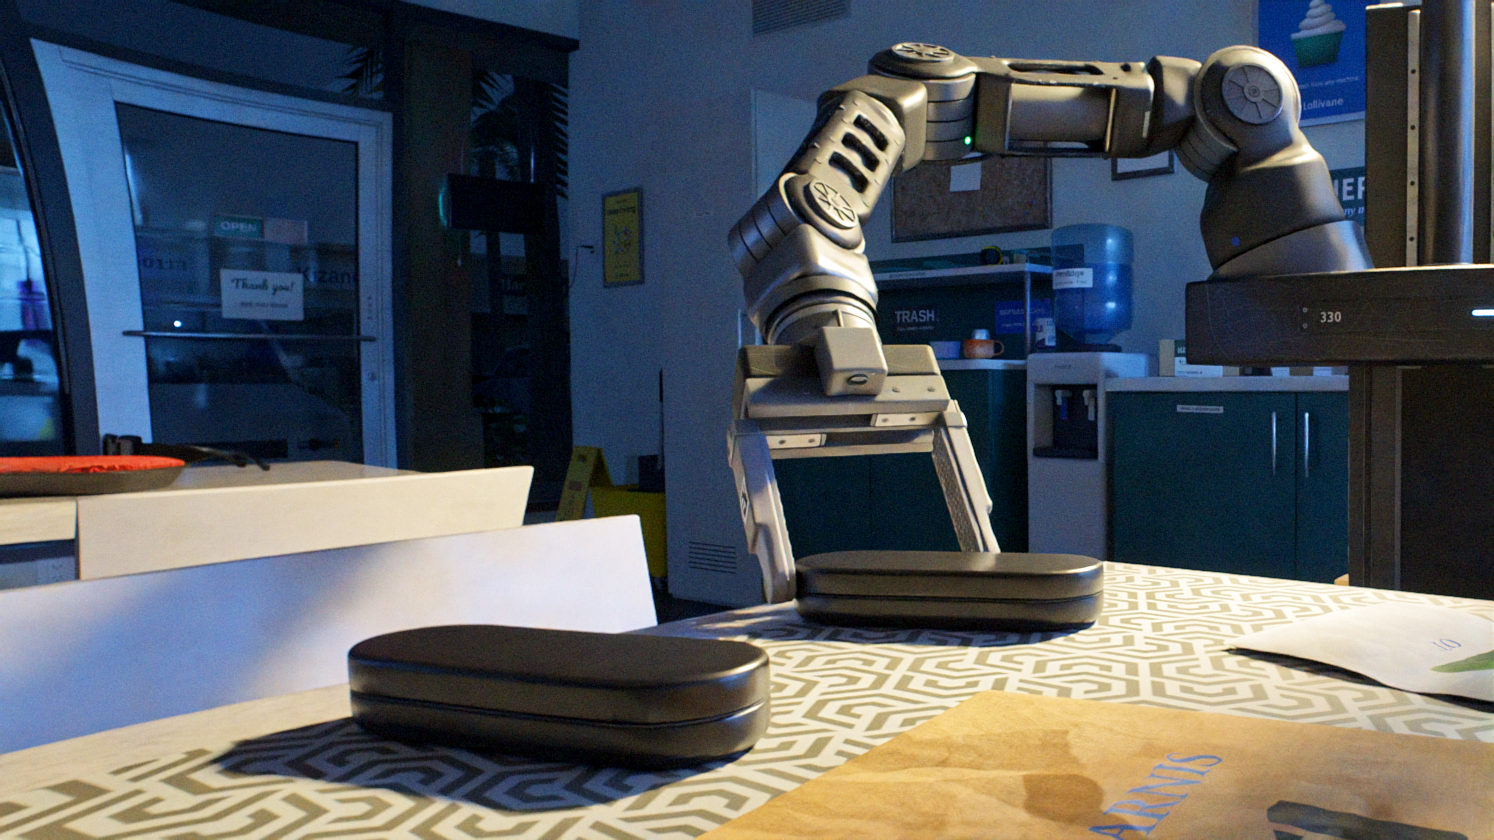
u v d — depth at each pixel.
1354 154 3.544
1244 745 0.377
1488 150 1.234
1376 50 1.269
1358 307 0.999
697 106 4.516
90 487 1.243
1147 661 0.495
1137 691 0.447
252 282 4.620
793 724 0.406
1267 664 0.489
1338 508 2.999
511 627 0.422
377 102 4.959
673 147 4.611
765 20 4.982
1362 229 3.541
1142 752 0.370
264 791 0.326
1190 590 0.662
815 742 0.386
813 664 0.493
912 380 0.669
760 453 0.609
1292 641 0.498
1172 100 1.085
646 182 5.508
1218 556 3.203
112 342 4.255
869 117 0.899
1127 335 4.033
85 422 4.192
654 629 0.568
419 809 0.315
